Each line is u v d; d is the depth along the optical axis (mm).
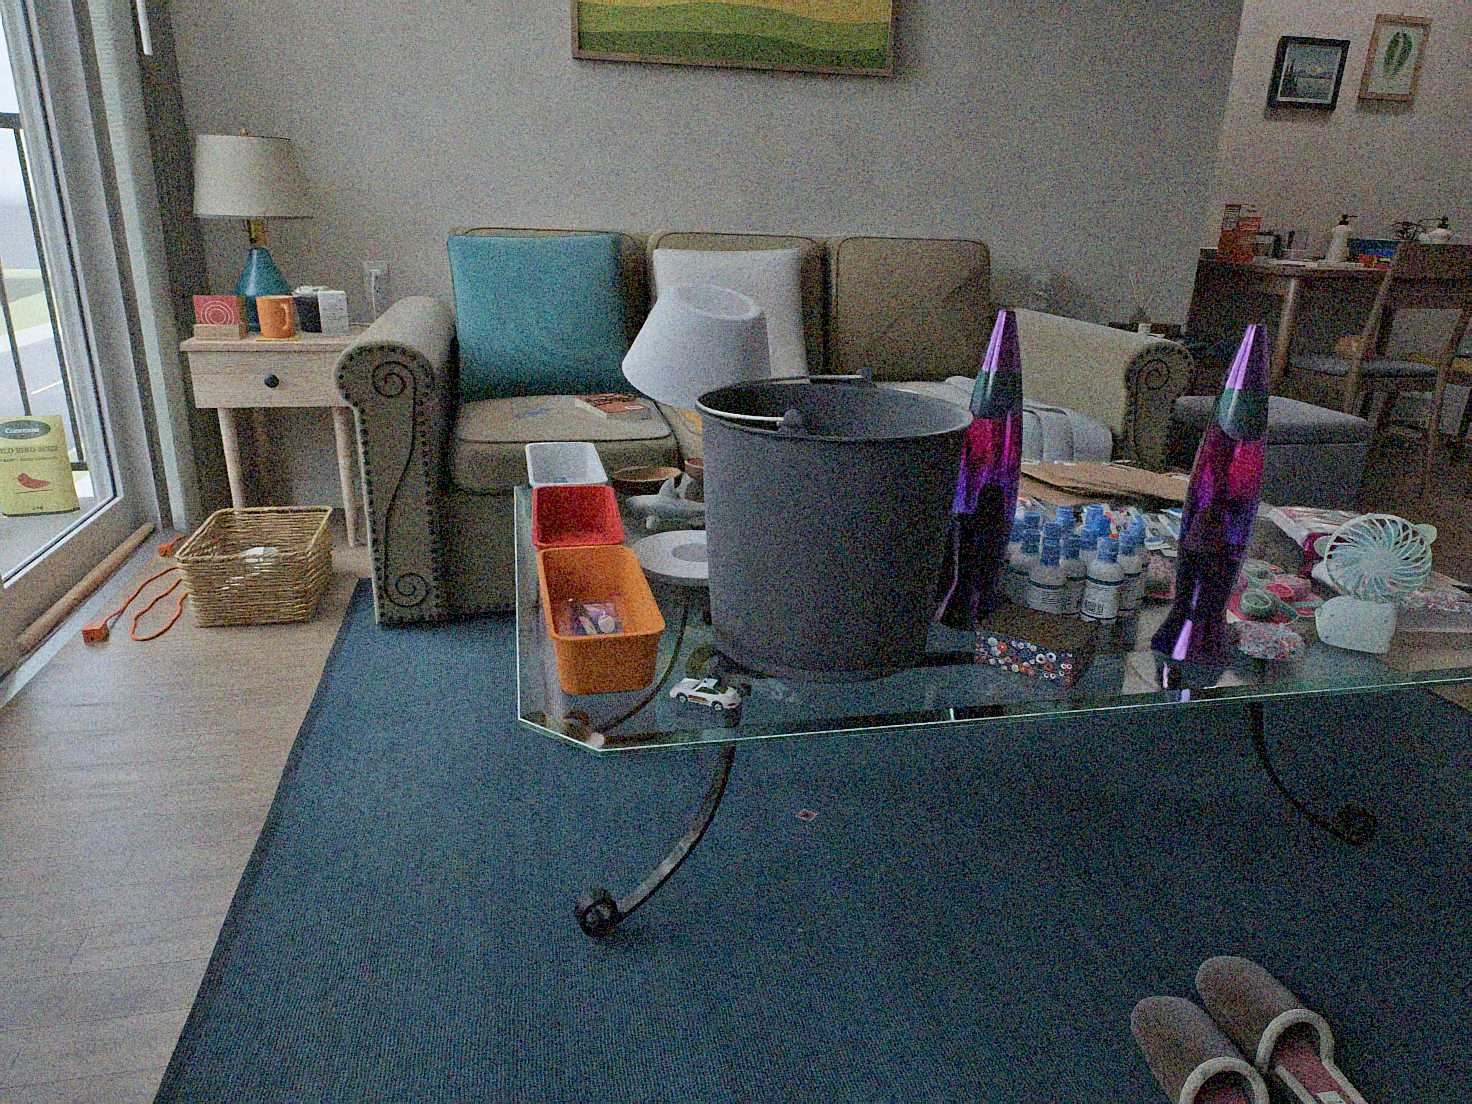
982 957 1256
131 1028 1119
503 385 2427
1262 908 1361
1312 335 4284
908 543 992
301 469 2927
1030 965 1245
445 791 1569
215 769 1621
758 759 1688
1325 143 4000
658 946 1257
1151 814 1567
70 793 1546
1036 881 1402
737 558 1022
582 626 1135
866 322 2775
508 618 2219
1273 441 2568
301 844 1424
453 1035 1115
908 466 954
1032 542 1202
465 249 2451
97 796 1540
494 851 1430
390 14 2592
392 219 2755
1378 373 3300
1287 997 1120
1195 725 1846
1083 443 2315
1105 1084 1078
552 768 1642
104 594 2289
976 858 1448
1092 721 1849
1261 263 3541
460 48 2652
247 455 2883
